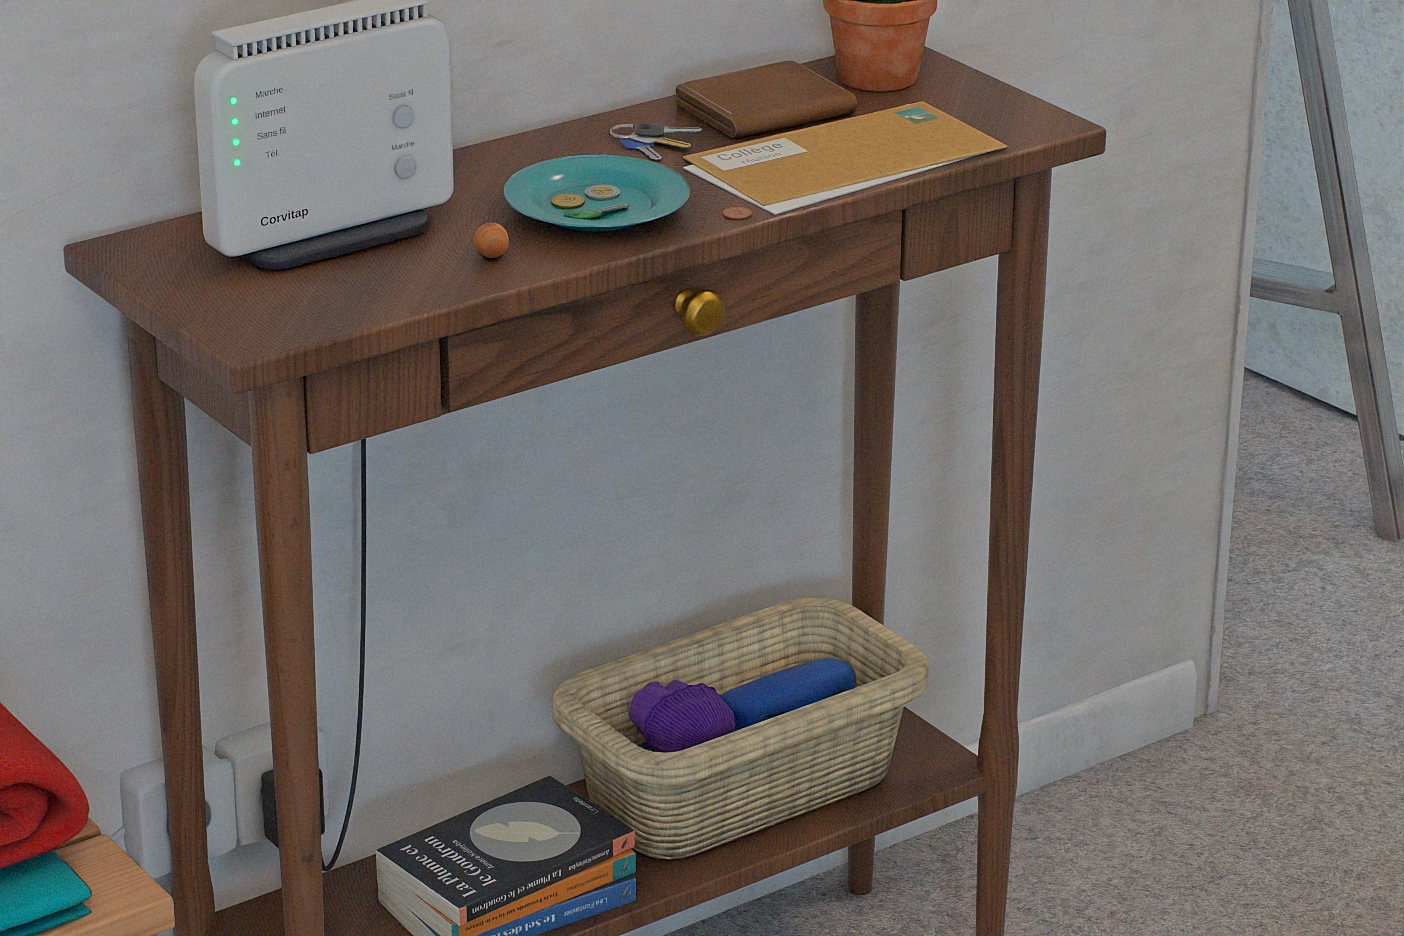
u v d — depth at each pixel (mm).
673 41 2834
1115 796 3397
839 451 3108
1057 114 2793
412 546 2870
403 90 2532
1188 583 3446
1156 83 3167
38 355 2601
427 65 2536
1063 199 3153
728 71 2878
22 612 2676
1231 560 3818
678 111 2794
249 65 2451
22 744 2413
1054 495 3289
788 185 2652
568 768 3061
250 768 2806
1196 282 3294
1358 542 3856
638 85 2830
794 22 2899
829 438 3095
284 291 2484
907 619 3236
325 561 2824
